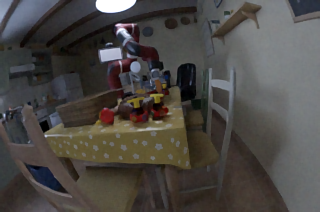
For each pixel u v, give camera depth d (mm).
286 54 410
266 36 543
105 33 2907
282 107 562
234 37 1046
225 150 591
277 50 484
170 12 2185
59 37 1907
